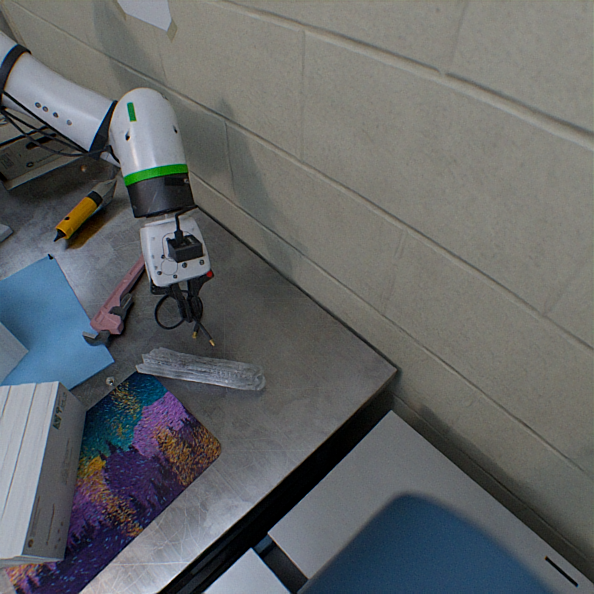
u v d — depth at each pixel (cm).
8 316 78.7
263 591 51.6
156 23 68.2
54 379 70.3
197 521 57.1
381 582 12.1
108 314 77.0
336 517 57.8
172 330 77.9
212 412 67.9
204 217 97.9
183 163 61.2
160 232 61.9
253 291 83.9
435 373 67.3
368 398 69.9
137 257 89.7
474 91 35.8
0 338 66.6
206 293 83.5
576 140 31.6
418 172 46.7
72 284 84.7
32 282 84.5
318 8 42.7
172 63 72.4
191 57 66.7
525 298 45.1
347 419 67.6
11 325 77.4
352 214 60.3
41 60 138.7
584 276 37.9
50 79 60.0
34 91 59.0
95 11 83.5
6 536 45.4
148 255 62.0
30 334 76.1
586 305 39.4
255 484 60.7
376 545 13.5
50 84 59.9
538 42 29.6
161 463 61.9
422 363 68.6
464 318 54.8
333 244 68.4
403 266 58.4
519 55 31.1
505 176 38.6
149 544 54.8
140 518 56.7
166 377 71.7
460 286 52.1
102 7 80.0
